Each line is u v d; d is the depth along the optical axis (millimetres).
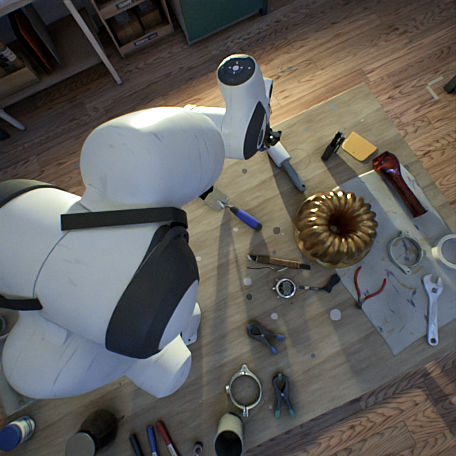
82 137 1996
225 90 462
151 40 2048
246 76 446
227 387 772
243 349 803
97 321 191
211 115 495
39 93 2110
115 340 192
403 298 791
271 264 836
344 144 900
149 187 215
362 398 1501
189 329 748
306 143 915
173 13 2150
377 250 825
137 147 206
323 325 797
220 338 815
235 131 480
